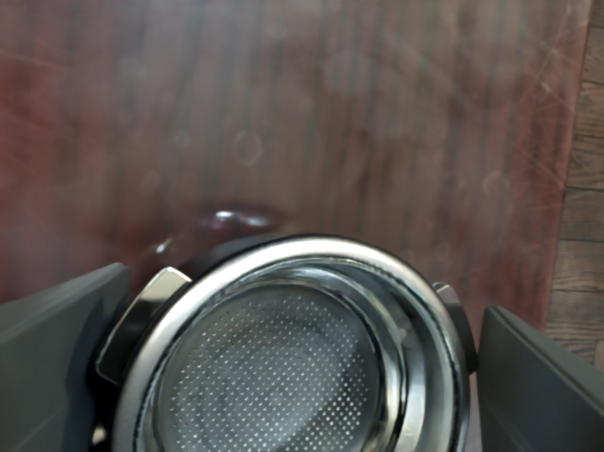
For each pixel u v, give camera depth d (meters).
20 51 0.109
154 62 0.116
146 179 0.118
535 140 0.144
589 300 0.967
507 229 0.144
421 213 0.137
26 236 0.113
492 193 0.142
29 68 0.109
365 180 0.132
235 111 0.121
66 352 0.088
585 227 0.946
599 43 0.908
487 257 0.144
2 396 0.072
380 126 0.131
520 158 0.143
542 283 0.150
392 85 0.131
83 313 0.092
